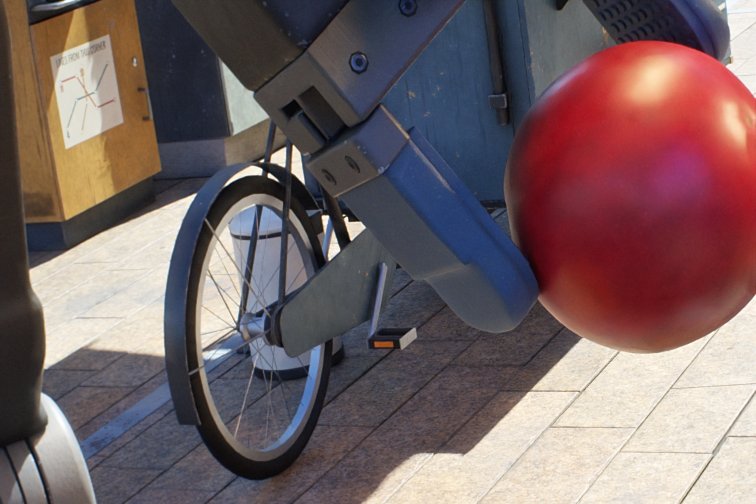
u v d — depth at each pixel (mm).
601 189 415
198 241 3608
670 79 422
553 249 425
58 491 817
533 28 4353
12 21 5966
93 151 6261
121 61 6419
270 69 421
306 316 3876
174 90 6887
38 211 6146
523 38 4331
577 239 420
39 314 780
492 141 4440
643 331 431
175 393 3564
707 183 415
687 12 451
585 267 422
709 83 426
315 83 408
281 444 3890
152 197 6653
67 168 6121
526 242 433
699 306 426
